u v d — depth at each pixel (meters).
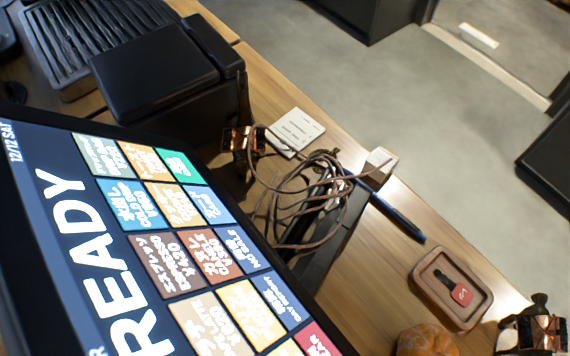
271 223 0.403
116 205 0.186
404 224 0.394
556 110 1.638
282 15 2.101
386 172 0.410
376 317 0.348
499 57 1.927
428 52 1.929
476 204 1.416
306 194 0.423
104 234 0.165
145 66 0.377
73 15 0.577
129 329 0.133
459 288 0.354
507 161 1.533
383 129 1.625
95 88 0.515
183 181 0.259
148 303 0.150
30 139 0.179
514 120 1.667
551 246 1.312
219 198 0.279
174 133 0.399
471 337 0.335
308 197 0.364
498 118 1.672
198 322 0.160
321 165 0.438
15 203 0.139
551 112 1.667
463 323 0.333
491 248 1.312
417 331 0.308
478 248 1.313
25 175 0.157
